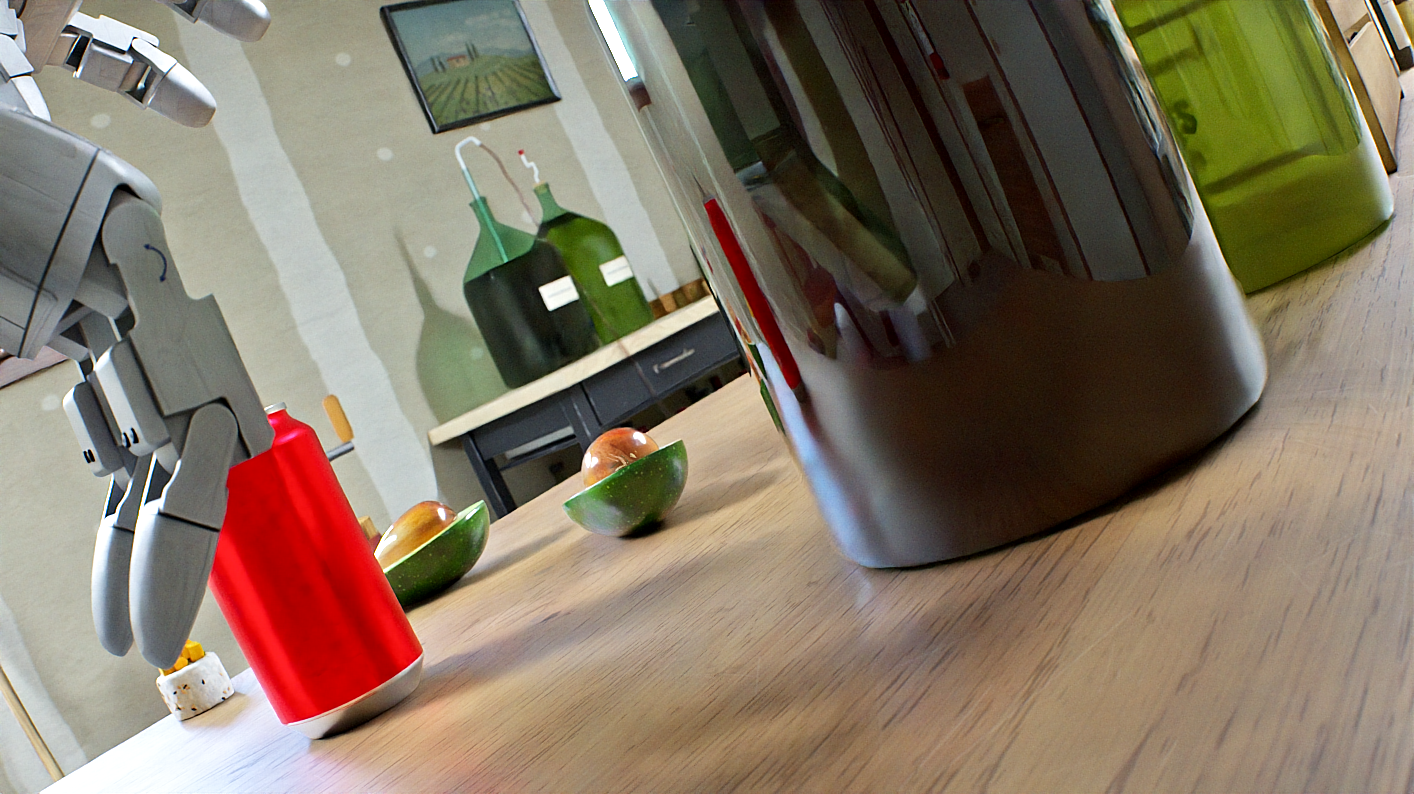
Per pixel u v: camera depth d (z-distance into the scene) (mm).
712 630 381
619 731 324
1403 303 349
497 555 751
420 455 3249
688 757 283
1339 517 231
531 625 508
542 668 429
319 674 453
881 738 245
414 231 3427
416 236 3428
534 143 3852
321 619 454
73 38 528
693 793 261
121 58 542
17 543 2395
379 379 3218
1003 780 203
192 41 3034
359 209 3309
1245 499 270
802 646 326
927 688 259
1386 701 158
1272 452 290
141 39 556
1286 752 163
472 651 508
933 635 288
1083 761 195
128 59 545
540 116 3903
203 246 2931
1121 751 191
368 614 466
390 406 3221
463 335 3458
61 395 2562
